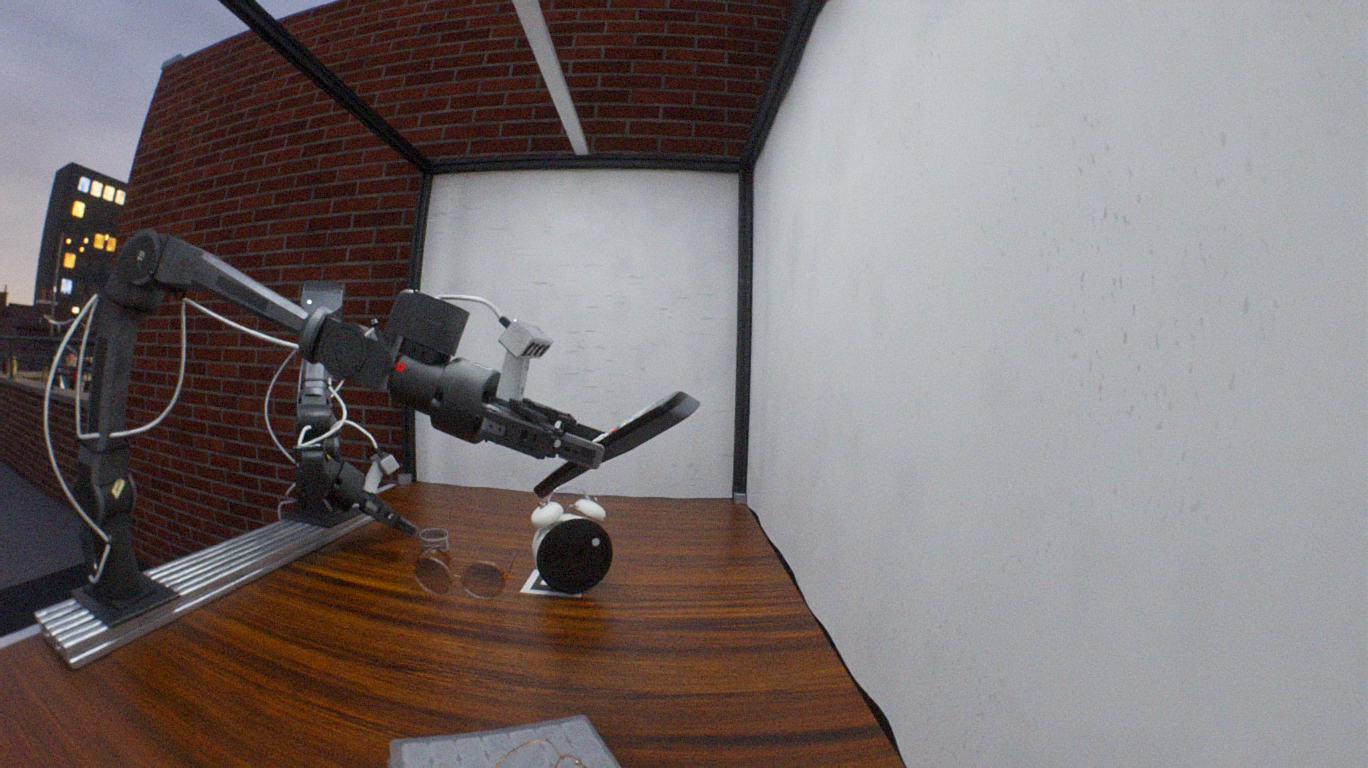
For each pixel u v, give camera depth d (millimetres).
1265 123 84
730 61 1628
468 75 1561
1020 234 256
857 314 550
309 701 309
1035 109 230
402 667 415
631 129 1594
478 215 1282
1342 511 54
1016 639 229
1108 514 179
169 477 1398
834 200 619
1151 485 154
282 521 684
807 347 762
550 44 772
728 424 1300
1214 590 106
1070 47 189
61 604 184
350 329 406
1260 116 85
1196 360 134
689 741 362
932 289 379
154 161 1426
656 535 969
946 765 255
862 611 466
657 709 411
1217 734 75
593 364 1285
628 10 1610
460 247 1277
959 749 248
